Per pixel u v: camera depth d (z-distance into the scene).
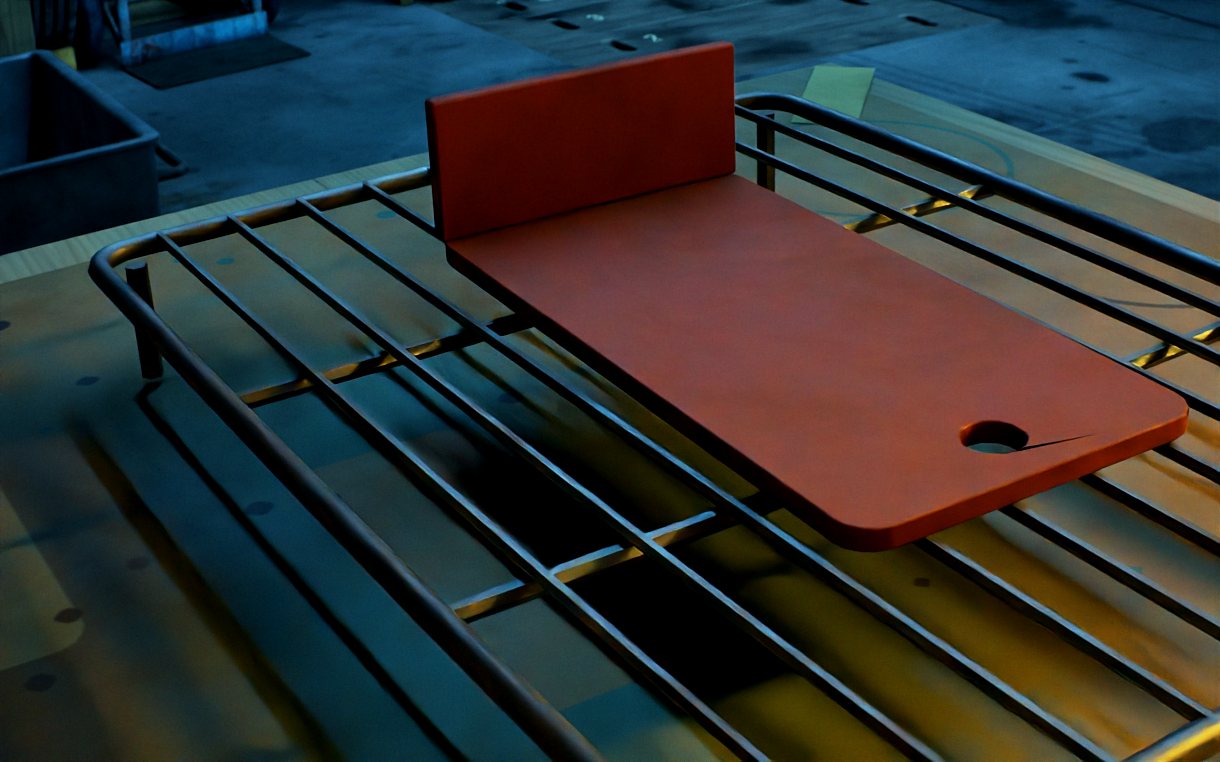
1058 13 4.164
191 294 0.518
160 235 0.457
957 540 0.377
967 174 0.481
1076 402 0.340
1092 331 0.470
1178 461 0.331
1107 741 0.311
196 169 3.339
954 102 3.534
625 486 0.404
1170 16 4.126
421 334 0.485
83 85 1.886
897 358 0.361
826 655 0.341
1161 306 0.483
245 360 0.474
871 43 3.957
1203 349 0.372
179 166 1.756
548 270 0.410
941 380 0.351
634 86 0.440
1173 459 0.332
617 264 0.412
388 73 3.877
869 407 0.341
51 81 1.987
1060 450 0.322
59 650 0.350
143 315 0.410
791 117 0.648
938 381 0.350
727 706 0.327
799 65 3.807
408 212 0.464
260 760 0.317
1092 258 0.422
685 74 0.447
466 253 0.422
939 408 0.340
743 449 0.328
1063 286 0.405
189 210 0.585
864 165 0.490
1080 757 0.252
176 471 0.418
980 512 0.312
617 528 0.316
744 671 0.337
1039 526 0.310
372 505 0.401
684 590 0.364
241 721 0.328
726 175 0.465
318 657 0.346
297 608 0.363
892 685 0.331
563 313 0.388
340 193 0.483
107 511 0.402
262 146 3.447
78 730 0.326
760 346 0.368
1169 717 0.317
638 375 0.358
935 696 0.327
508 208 0.434
